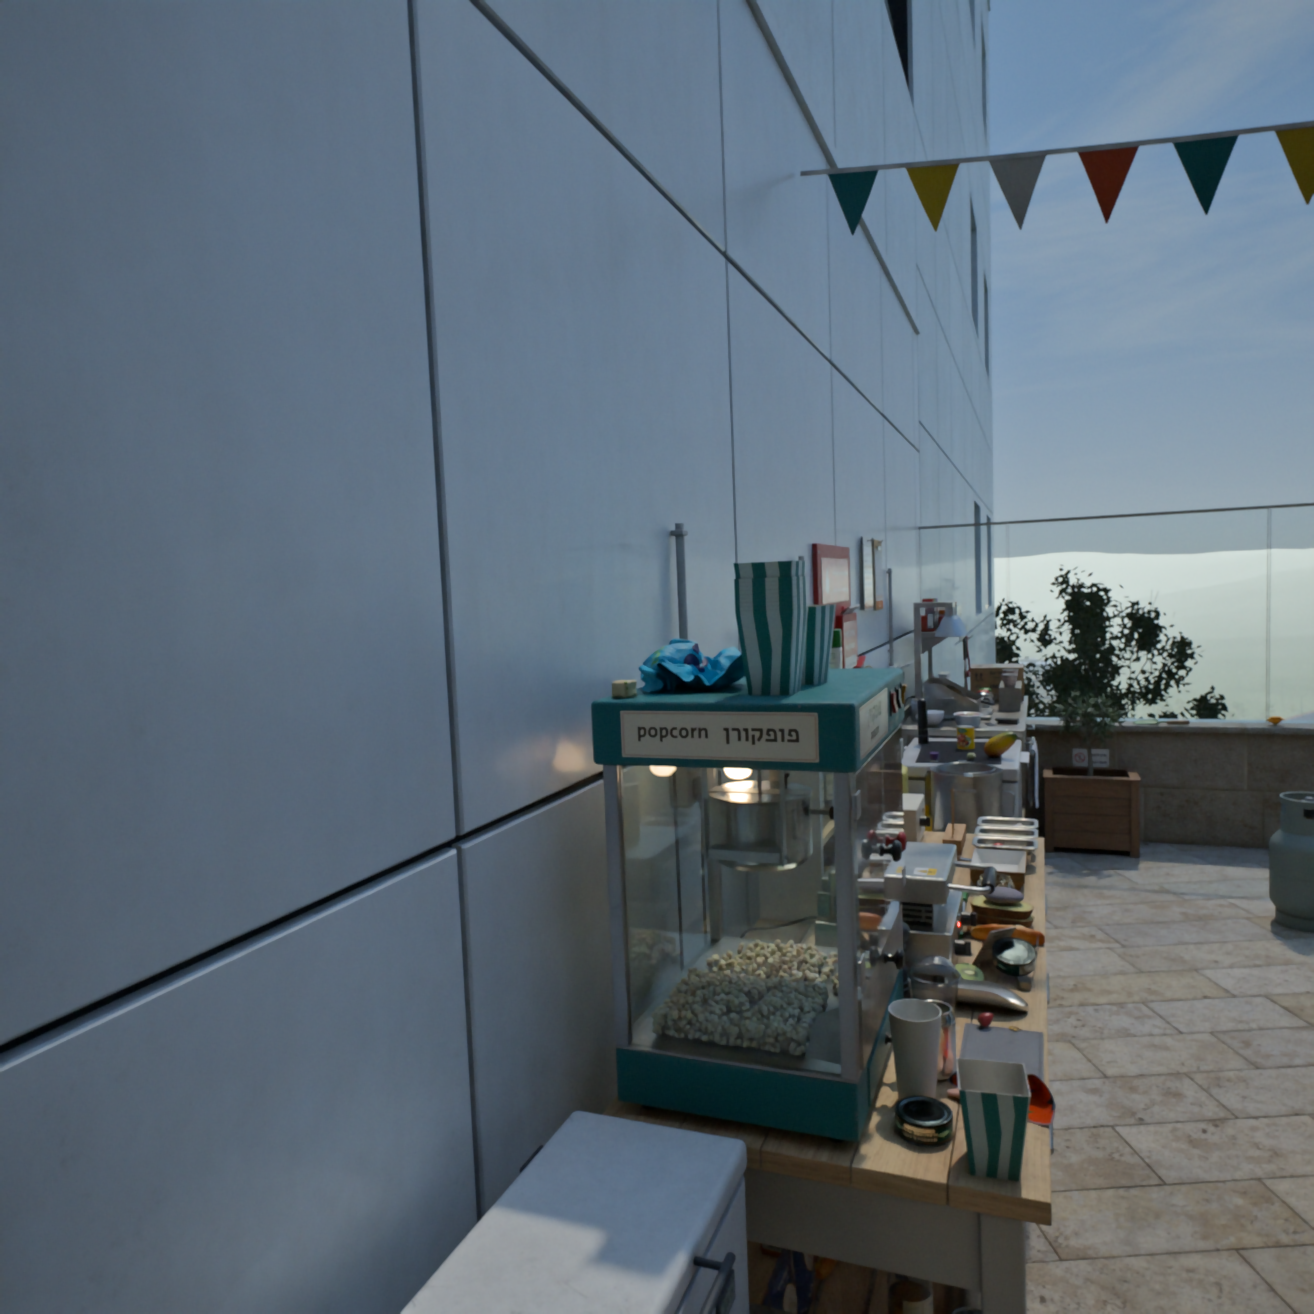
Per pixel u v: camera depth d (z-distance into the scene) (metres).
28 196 0.750
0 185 0.730
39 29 0.760
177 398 0.876
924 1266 1.397
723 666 1.645
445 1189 1.256
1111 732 5.818
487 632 1.362
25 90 0.749
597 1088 1.685
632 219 1.867
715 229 2.350
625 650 1.816
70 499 0.779
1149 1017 3.537
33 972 0.747
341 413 1.081
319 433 1.048
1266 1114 2.889
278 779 0.987
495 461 1.387
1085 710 5.671
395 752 1.166
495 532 1.385
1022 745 4.707
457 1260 1.116
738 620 1.453
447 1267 1.105
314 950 1.034
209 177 0.913
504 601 1.407
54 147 0.770
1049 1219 1.284
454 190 1.296
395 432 1.172
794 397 3.101
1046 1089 1.512
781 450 2.938
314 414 1.041
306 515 1.028
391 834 1.157
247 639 0.950
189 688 0.885
